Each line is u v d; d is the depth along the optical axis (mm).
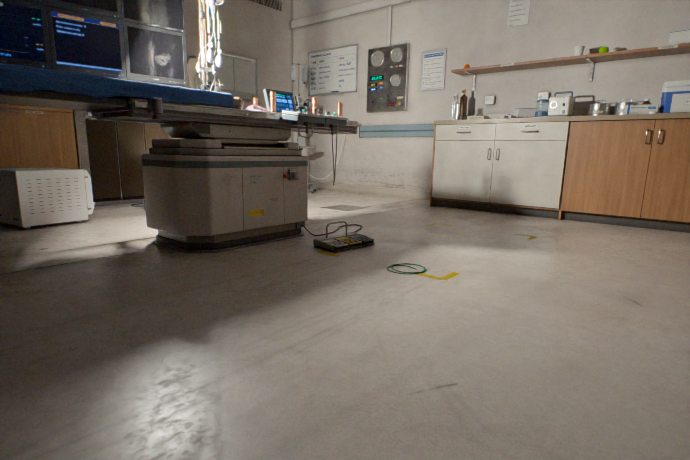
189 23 5172
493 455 835
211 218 2354
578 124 3672
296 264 2203
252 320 1472
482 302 1692
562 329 1444
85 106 2065
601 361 1225
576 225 3589
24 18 2563
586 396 1045
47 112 3777
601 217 3712
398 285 1887
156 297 1680
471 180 4347
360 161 5929
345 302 1663
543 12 4241
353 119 5905
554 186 3861
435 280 1971
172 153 2343
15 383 1056
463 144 4348
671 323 1514
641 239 3036
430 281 1955
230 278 1944
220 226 2403
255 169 2534
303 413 957
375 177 5806
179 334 1351
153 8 3021
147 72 3061
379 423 927
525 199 4037
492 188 4222
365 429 906
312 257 2353
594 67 4033
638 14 3770
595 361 1224
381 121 5620
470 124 4273
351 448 847
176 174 2289
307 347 1278
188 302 1632
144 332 1361
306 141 6526
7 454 814
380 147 5687
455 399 1022
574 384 1099
